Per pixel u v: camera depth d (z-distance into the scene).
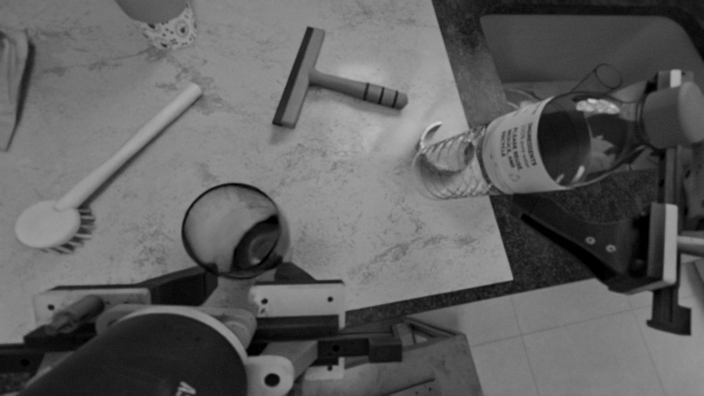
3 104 0.281
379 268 0.305
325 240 0.305
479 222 0.338
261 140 0.327
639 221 0.155
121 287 0.121
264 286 0.125
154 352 0.075
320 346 0.118
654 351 1.285
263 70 0.353
